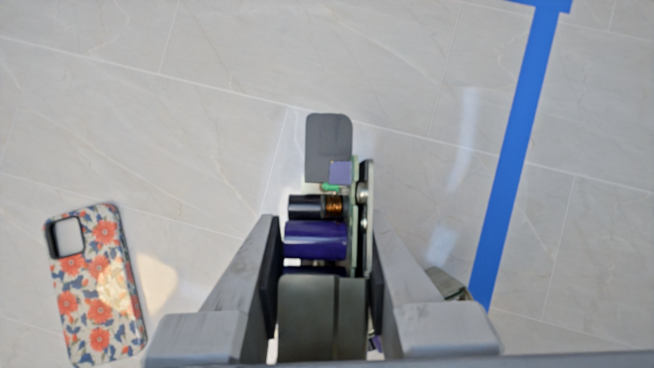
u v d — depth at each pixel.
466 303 0.064
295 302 0.091
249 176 0.334
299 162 0.332
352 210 0.093
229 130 0.338
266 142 0.335
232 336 0.061
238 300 0.074
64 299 0.328
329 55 0.335
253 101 0.338
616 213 0.310
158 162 0.341
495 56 0.325
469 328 0.060
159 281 0.334
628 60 0.316
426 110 0.326
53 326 0.339
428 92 0.327
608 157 0.313
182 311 0.331
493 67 0.324
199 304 0.330
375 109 0.329
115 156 0.344
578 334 0.306
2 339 0.342
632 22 0.318
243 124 0.337
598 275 0.308
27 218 0.347
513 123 0.320
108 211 0.330
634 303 0.305
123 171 0.343
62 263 0.330
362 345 0.089
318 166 0.116
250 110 0.338
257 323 0.079
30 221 0.346
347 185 0.110
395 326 0.064
